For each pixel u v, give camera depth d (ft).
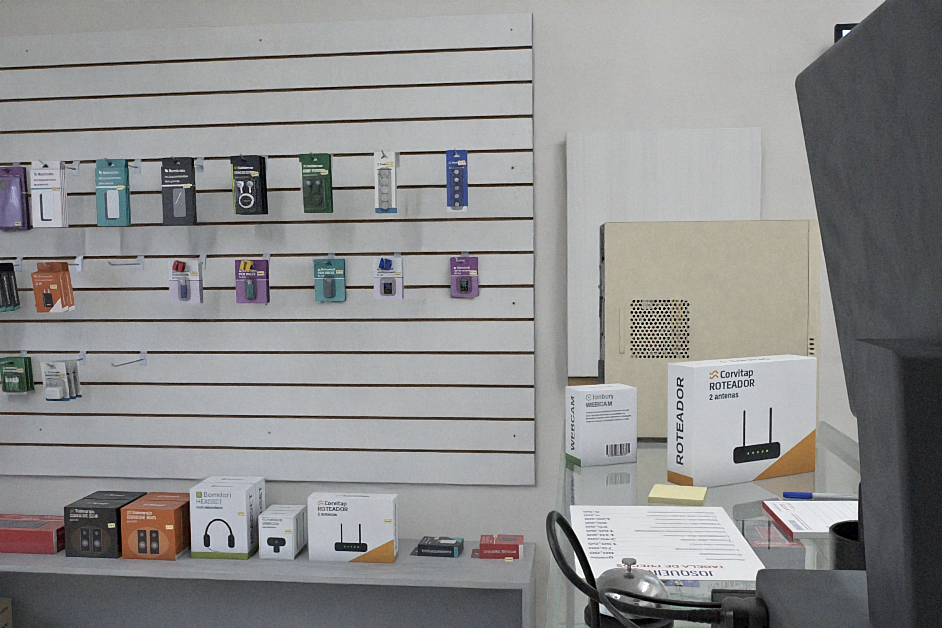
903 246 1.532
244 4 9.159
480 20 8.838
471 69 8.877
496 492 9.162
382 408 9.185
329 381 9.231
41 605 9.783
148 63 9.295
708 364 4.529
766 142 8.654
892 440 1.423
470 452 9.151
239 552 8.676
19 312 9.578
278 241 9.205
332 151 9.085
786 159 8.642
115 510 8.701
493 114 8.879
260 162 8.712
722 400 4.522
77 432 9.584
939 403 1.380
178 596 9.592
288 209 9.173
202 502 8.686
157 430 9.478
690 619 1.827
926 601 1.400
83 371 9.534
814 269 5.503
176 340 9.394
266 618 9.492
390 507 8.507
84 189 9.412
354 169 9.070
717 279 5.553
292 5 9.103
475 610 9.227
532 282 8.933
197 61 9.234
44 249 9.503
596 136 8.697
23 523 9.112
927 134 1.347
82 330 9.508
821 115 1.865
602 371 5.794
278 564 8.537
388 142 9.014
